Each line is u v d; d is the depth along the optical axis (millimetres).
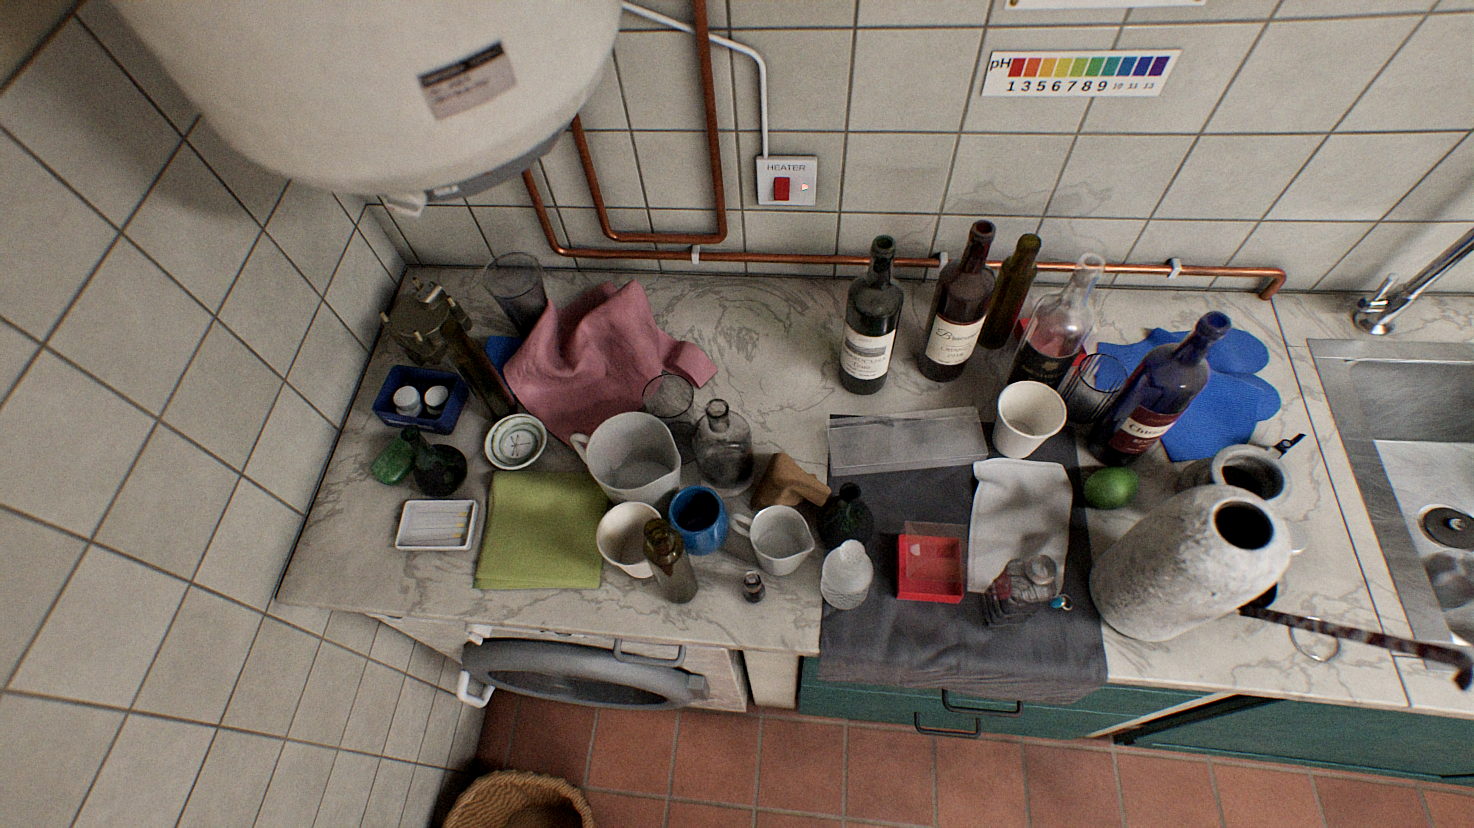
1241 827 1572
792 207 1133
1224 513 826
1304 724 1203
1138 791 1618
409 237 1291
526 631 1169
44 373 728
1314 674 894
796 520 987
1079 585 969
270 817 1076
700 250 1241
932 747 1696
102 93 773
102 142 774
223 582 963
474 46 538
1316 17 809
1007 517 1017
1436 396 1161
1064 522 1010
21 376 708
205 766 951
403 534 1081
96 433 782
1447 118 897
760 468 1093
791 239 1194
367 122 553
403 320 1166
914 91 936
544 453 1136
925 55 892
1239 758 1635
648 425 1024
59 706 762
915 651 943
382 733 1358
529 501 1080
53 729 758
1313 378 1091
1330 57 845
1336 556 961
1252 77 873
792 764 1703
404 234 1285
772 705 1741
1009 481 1048
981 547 1004
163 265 851
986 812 1622
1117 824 1591
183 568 900
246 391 986
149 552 852
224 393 949
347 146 570
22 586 719
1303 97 889
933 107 953
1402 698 875
